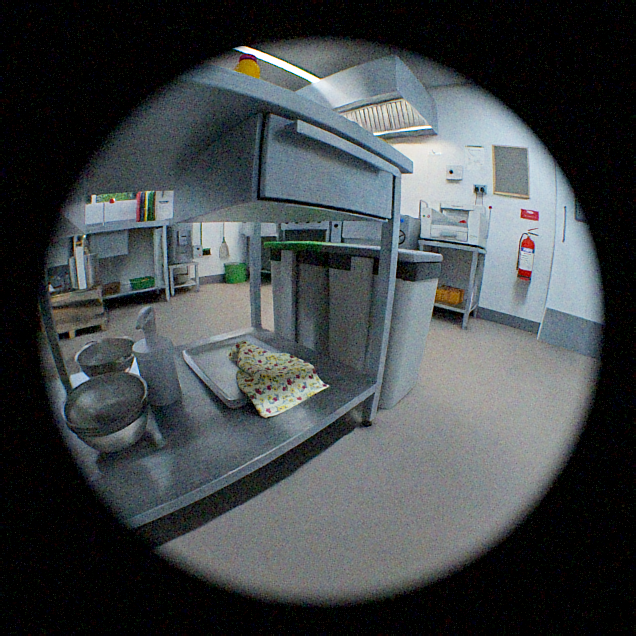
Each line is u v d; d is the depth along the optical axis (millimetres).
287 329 1244
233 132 370
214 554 392
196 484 405
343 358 1086
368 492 615
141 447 461
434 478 643
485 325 2139
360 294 911
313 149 396
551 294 1615
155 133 320
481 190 1990
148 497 342
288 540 463
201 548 399
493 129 1711
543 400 954
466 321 1976
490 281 2220
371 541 461
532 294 1923
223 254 3485
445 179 2271
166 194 2667
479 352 1549
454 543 417
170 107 246
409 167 614
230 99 262
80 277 1357
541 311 1881
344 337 1055
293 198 400
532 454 648
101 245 1829
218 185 433
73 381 629
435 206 2126
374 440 828
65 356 1128
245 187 370
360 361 974
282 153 356
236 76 232
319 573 379
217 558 384
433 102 1944
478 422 878
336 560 413
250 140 340
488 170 1918
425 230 2060
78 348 1262
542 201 1625
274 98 286
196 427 568
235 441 543
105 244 1859
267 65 1795
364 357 986
